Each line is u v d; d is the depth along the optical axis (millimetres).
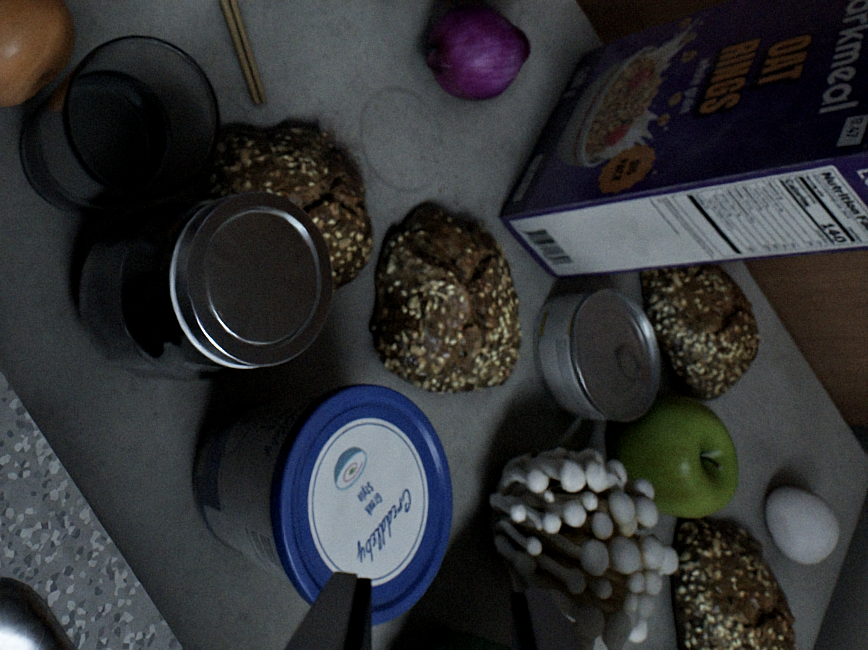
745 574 616
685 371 669
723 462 596
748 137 512
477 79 621
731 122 534
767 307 774
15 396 288
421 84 649
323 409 405
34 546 277
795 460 729
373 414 419
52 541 280
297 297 392
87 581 281
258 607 472
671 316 675
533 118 698
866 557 737
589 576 505
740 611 598
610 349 615
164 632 288
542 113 705
